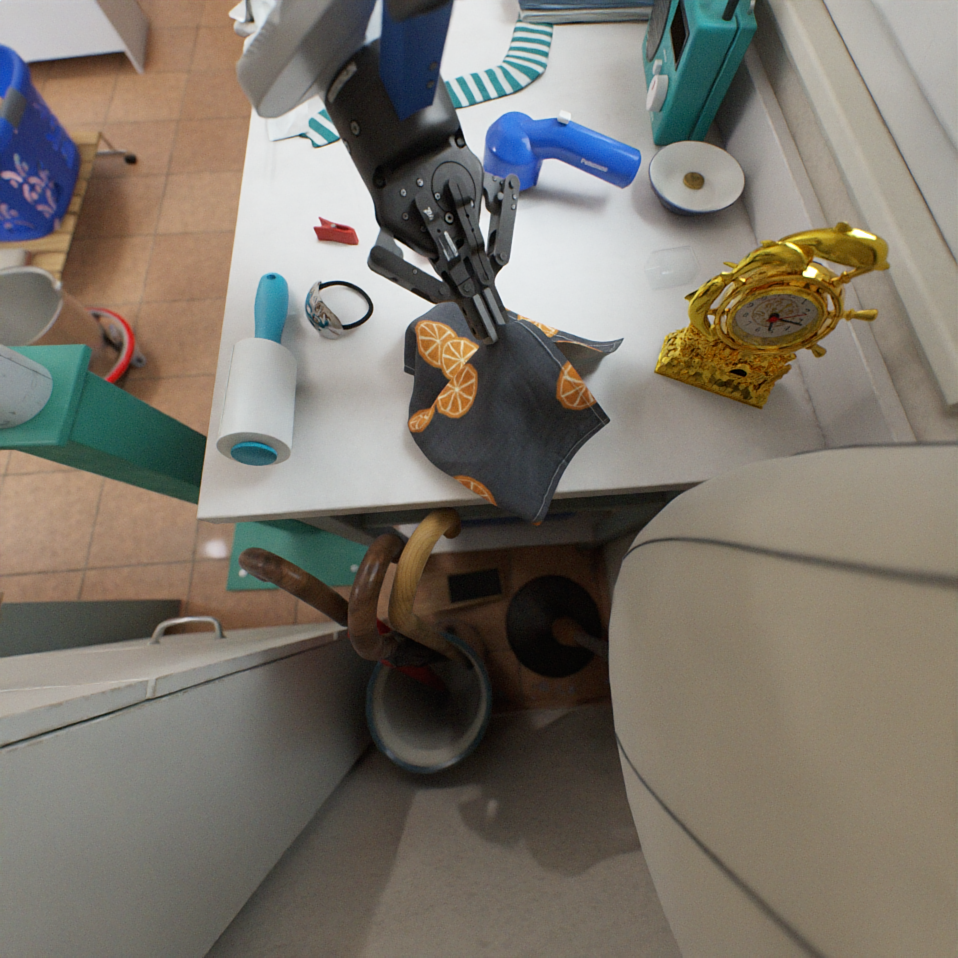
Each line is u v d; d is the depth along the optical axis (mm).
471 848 499
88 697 267
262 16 507
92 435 516
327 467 362
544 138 400
